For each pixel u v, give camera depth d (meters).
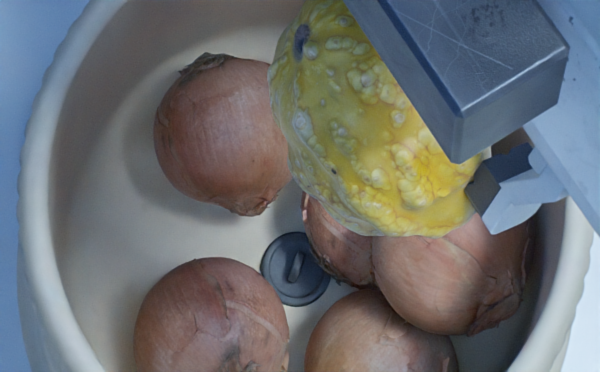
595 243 0.903
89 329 0.854
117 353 0.858
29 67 0.913
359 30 0.479
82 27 0.664
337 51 0.478
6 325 0.890
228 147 0.804
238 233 0.872
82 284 0.858
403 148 0.477
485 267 0.742
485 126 0.381
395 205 0.486
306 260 0.867
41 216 0.651
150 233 0.871
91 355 0.644
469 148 0.386
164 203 0.874
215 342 0.789
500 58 0.374
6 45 0.915
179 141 0.811
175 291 0.798
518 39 0.375
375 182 0.481
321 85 0.480
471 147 0.387
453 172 0.486
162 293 0.802
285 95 0.493
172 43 0.826
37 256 0.649
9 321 0.890
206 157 0.806
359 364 0.787
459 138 0.379
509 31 0.376
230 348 0.791
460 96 0.371
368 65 0.473
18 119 0.908
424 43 0.376
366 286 0.820
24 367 0.886
